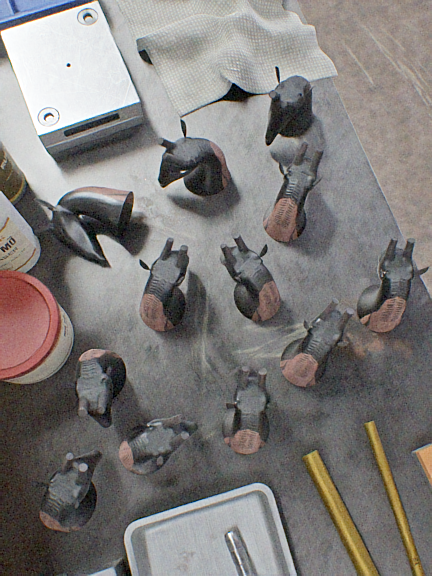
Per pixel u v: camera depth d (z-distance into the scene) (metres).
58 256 0.717
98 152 0.756
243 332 0.695
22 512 0.638
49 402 0.670
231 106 0.777
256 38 0.772
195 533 0.634
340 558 0.631
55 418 0.665
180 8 0.815
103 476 0.649
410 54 1.747
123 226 0.707
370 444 0.659
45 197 0.738
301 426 0.667
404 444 0.664
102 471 0.651
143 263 0.615
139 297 0.705
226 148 0.761
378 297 0.648
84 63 0.726
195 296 0.706
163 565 0.625
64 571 0.623
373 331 0.698
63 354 0.657
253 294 0.640
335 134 0.769
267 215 0.717
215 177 0.715
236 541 0.616
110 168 0.750
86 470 0.555
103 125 0.729
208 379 0.680
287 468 0.655
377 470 0.656
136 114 0.734
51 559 0.626
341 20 1.775
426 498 0.649
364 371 0.685
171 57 0.786
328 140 0.766
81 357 0.620
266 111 0.776
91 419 0.666
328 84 0.789
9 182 0.694
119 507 0.641
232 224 0.733
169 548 0.629
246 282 0.631
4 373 0.587
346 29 1.767
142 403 0.671
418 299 0.710
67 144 0.736
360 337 0.696
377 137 1.671
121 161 0.753
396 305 0.638
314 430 0.666
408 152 1.660
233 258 0.628
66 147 0.752
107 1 0.819
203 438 0.662
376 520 0.642
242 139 0.765
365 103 1.700
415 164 1.650
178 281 0.618
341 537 0.623
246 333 0.695
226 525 0.636
